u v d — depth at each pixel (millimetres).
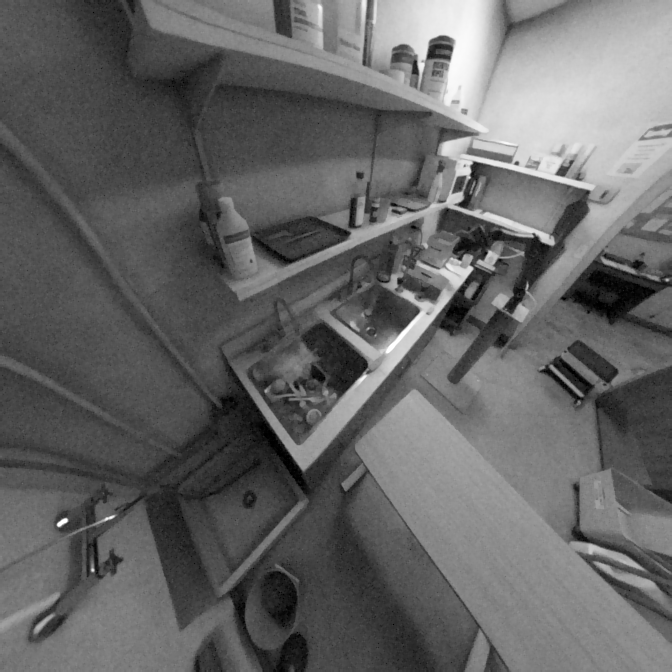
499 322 1316
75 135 311
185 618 582
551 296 1740
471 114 1421
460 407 1715
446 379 1910
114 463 699
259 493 1235
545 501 1221
